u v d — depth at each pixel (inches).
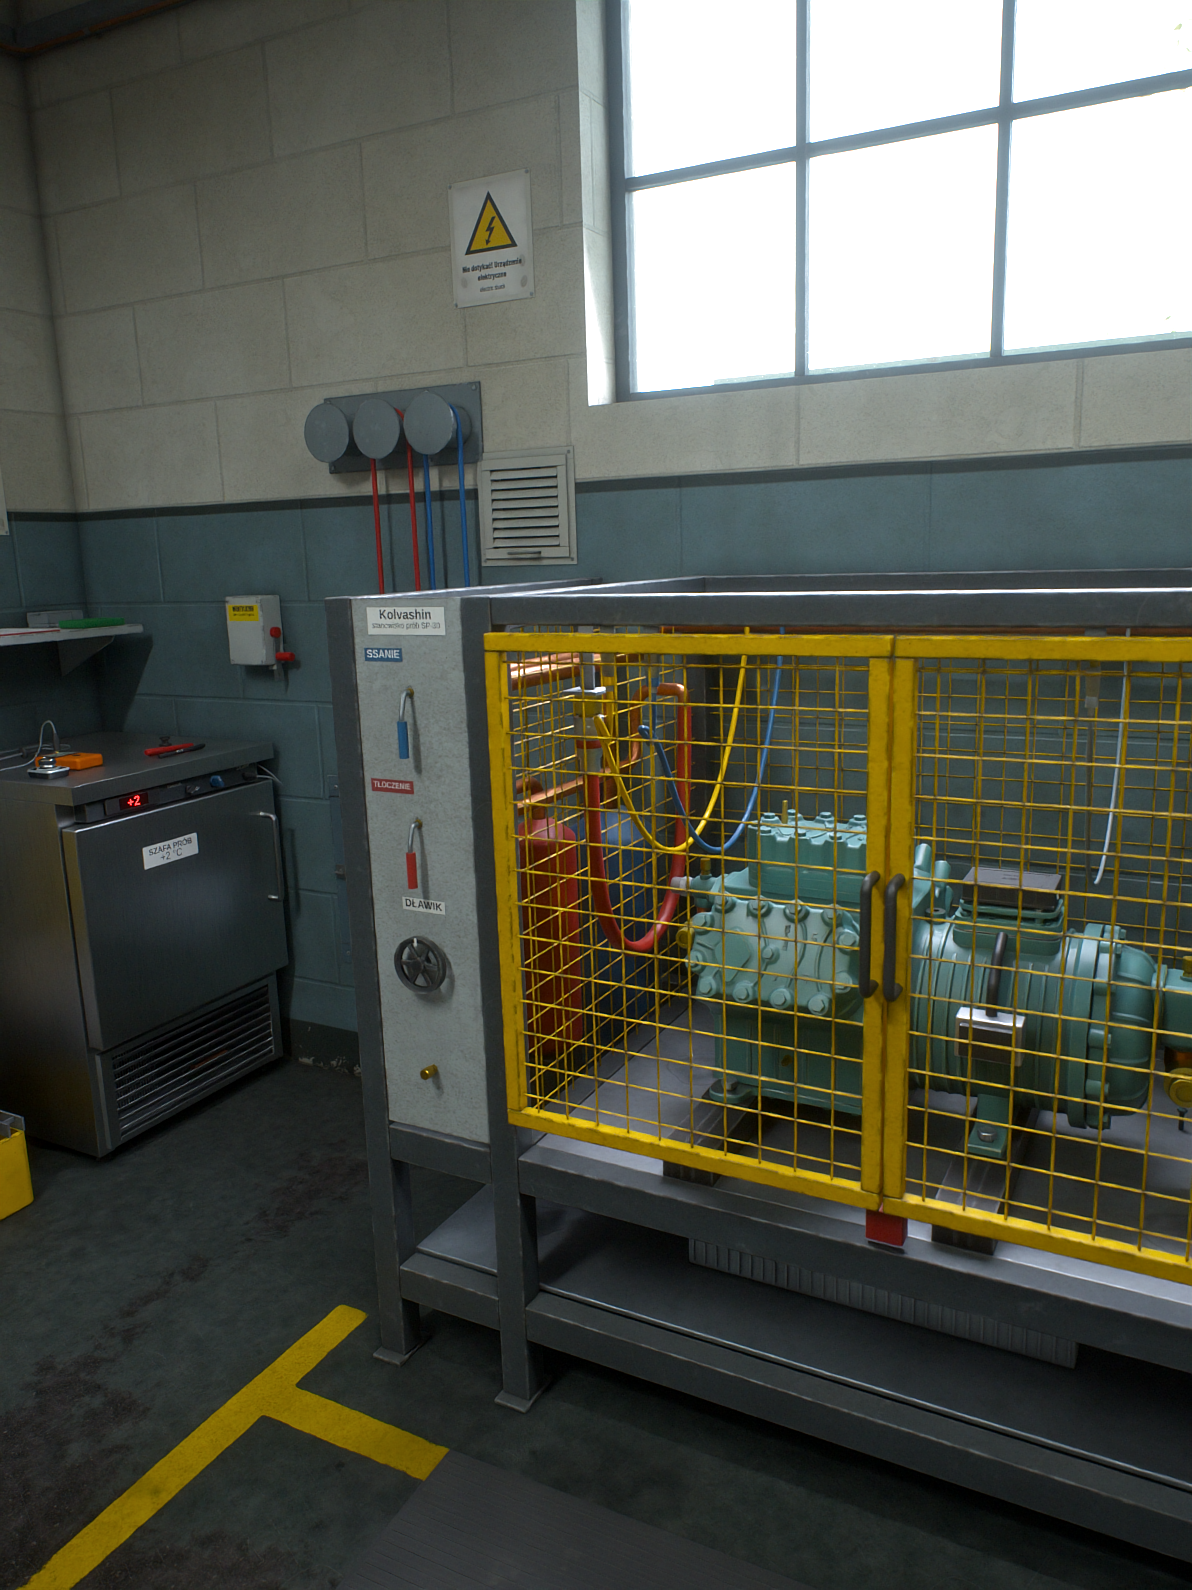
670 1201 66.26
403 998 72.84
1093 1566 61.60
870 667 53.92
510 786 65.30
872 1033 57.40
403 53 96.69
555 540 98.56
